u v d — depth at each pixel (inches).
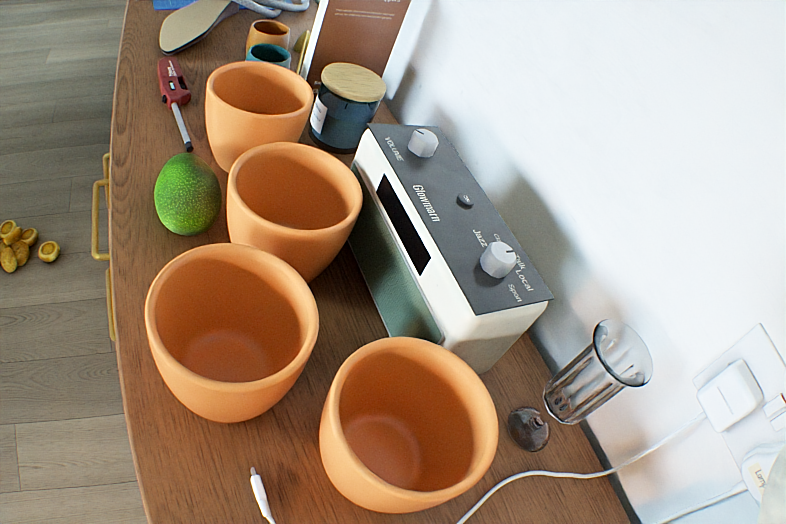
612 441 17.85
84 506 34.16
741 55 11.57
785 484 5.50
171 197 16.53
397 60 29.69
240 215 15.28
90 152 61.98
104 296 49.13
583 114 18.00
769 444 11.22
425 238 15.46
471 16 23.03
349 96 22.35
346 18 23.97
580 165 18.49
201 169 17.38
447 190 17.07
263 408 12.83
